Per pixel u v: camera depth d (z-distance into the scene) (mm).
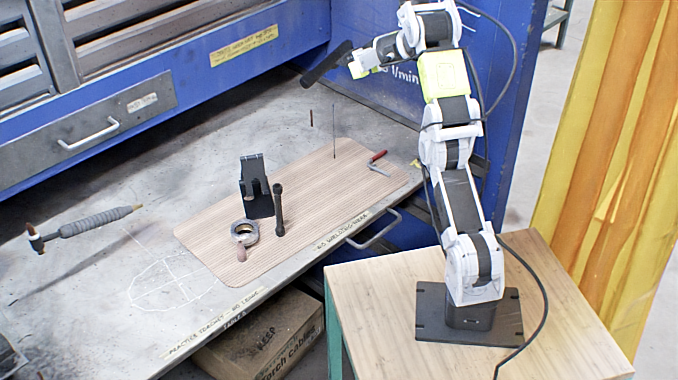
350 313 1104
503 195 1538
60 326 1144
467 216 1030
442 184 1047
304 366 2147
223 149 1545
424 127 1035
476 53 1357
